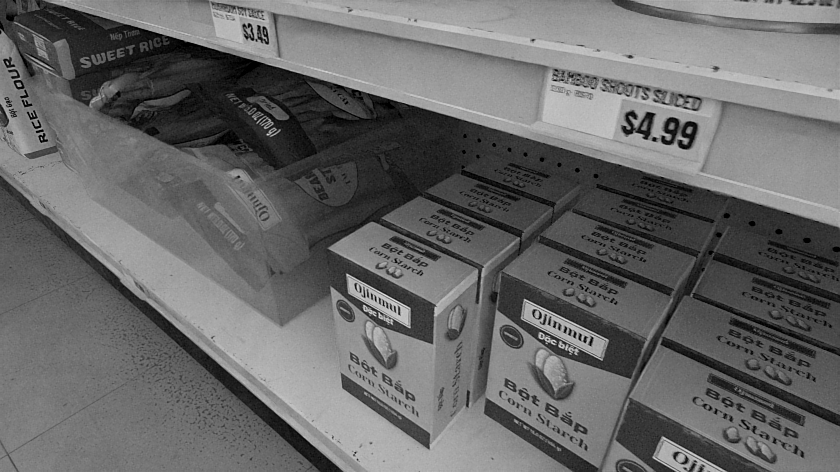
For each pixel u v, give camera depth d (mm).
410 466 422
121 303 857
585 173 642
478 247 400
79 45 682
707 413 271
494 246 401
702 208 456
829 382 289
